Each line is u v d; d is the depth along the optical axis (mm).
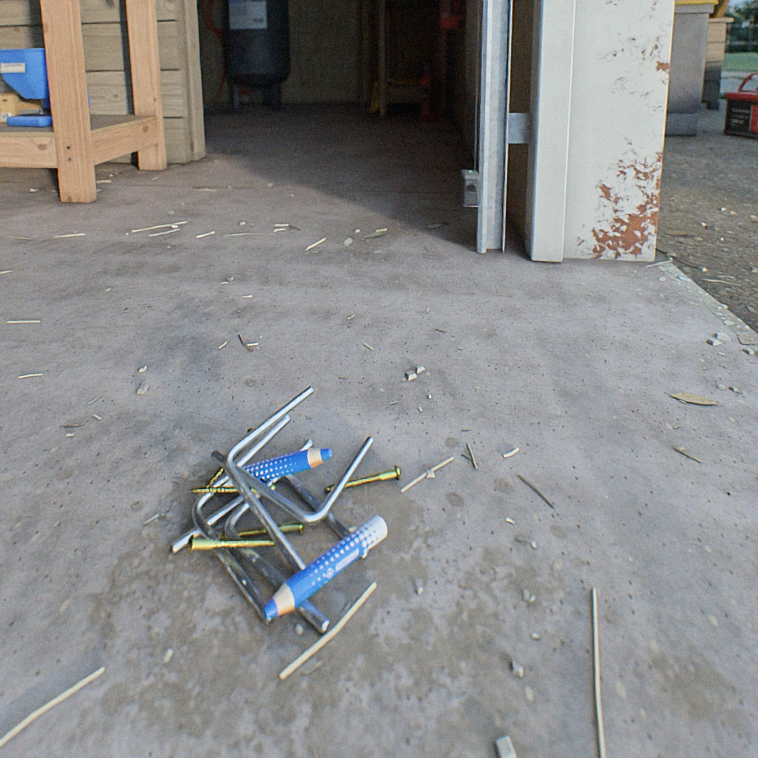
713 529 408
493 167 970
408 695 306
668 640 332
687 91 2249
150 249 1033
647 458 480
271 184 1542
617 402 557
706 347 658
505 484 454
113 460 489
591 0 880
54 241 1090
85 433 525
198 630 342
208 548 374
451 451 492
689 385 584
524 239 1018
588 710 297
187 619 349
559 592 362
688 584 366
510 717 295
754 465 470
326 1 4109
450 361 637
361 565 384
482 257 961
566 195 937
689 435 508
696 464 472
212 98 4396
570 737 286
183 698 306
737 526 410
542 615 348
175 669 321
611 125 906
